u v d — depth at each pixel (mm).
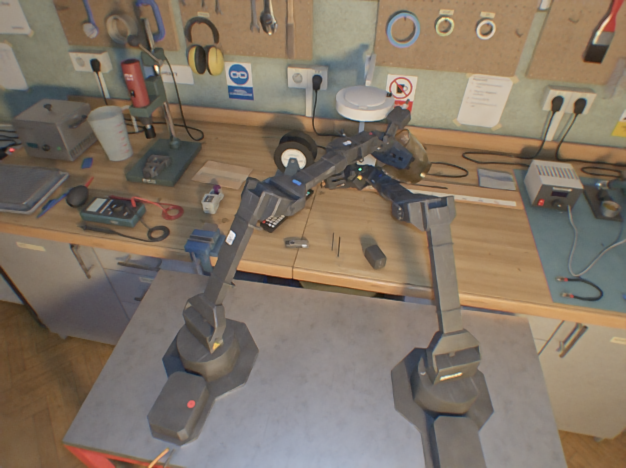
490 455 769
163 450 776
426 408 815
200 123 1677
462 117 1494
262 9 1358
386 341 956
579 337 1073
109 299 1518
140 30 1491
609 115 1381
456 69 1363
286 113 1629
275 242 1156
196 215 1243
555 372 1270
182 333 877
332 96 1542
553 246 1140
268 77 1542
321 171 869
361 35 1374
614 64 1253
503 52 1298
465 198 1285
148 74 1632
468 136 1501
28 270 1499
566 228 1196
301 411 834
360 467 755
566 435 1574
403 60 1379
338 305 1033
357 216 1240
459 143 1527
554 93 1329
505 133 1501
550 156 1488
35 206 1256
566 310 981
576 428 1476
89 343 1881
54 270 1460
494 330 977
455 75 1400
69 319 1699
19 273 1528
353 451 776
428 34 1308
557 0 1173
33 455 1517
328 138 1586
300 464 759
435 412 796
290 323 993
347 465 758
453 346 759
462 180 1380
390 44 1352
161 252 1145
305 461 763
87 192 1281
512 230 1194
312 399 853
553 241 1155
